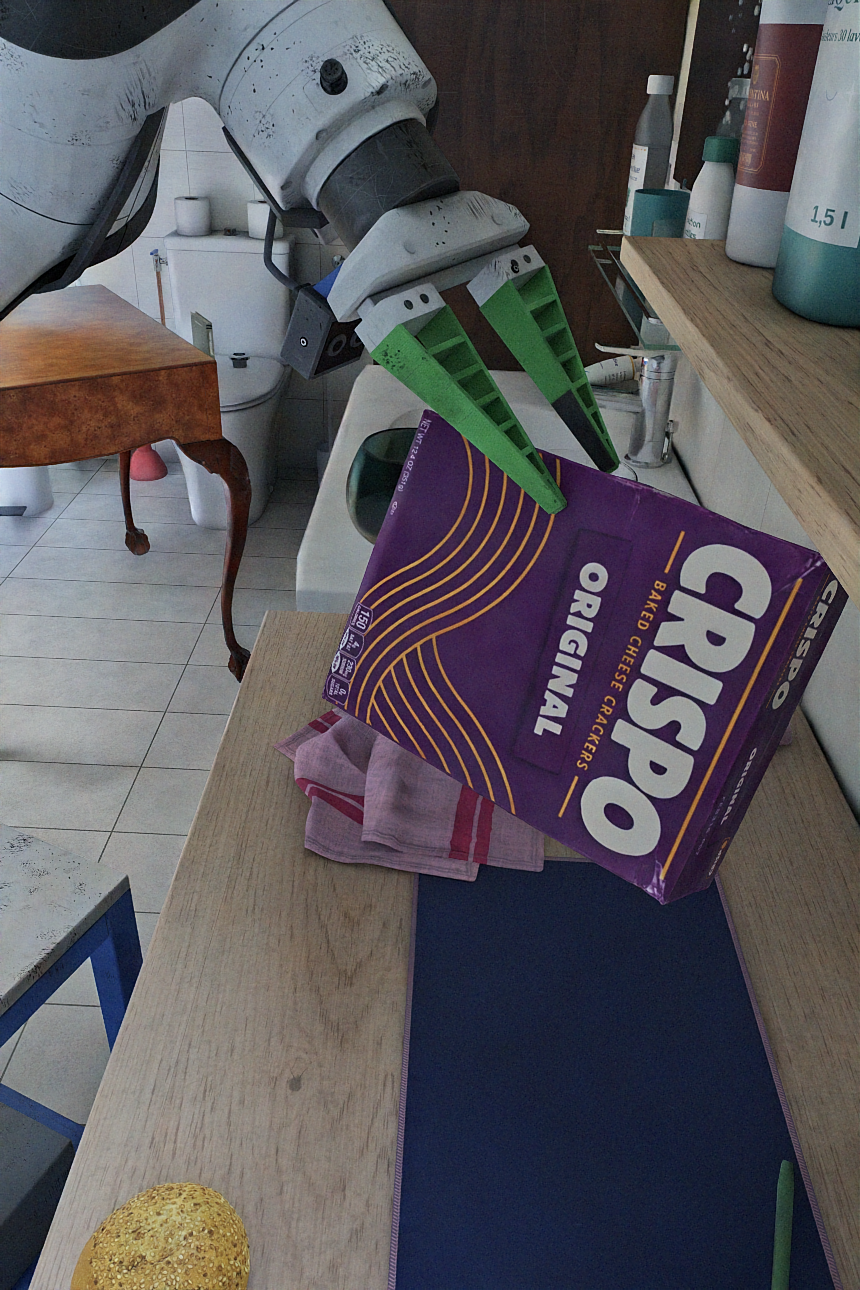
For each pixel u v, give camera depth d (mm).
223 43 412
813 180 504
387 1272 444
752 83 615
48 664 2390
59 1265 442
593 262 1592
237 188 3039
